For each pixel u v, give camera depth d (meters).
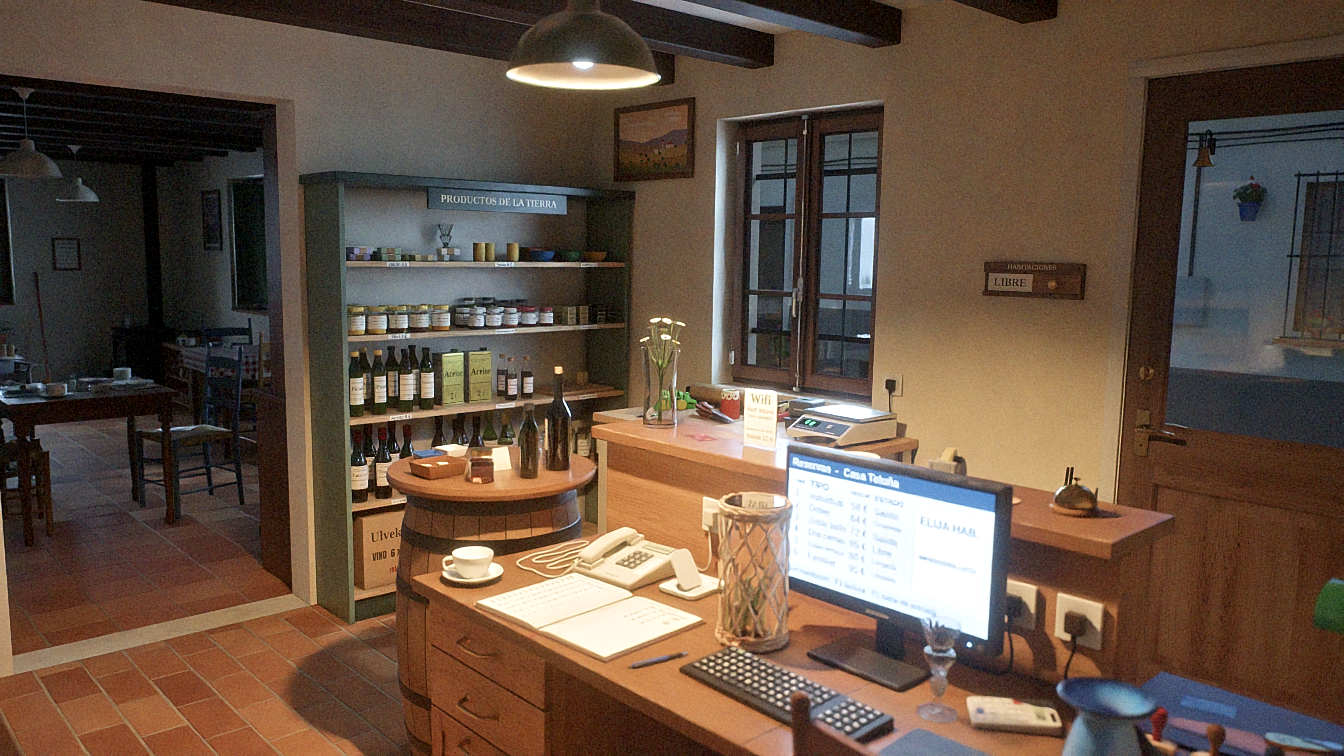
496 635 2.227
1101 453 3.265
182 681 3.556
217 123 6.430
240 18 3.882
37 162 5.100
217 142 7.607
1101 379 3.261
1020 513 1.902
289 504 4.424
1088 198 3.249
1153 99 3.077
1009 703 1.746
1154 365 3.135
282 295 4.304
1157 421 3.142
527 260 4.797
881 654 1.965
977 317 3.579
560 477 2.800
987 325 3.552
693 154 4.562
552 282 5.008
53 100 5.734
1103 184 3.209
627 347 4.976
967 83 3.539
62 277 9.718
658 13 3.729
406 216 4.429
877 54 3.803
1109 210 3.201
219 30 3.835
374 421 4.091
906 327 3.800
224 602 4.348
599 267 5.065
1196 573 3.093
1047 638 1.863
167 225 10.310
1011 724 1.676
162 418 5.457
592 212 5.073
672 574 2.447
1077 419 3.332
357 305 4.178
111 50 3.594
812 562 2.052
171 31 3.722
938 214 3.663
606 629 2.072
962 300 3.618
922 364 3.762
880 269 3.865
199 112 6.272
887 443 3.699
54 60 3.479
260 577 4.684
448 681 2.406
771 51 4.167
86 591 4.466
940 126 3.630
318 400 4.168
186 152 8.684
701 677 1.849
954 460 2.143
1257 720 1.734
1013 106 3.418
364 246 4.203
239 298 8.358
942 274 3.670
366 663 3.736
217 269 9.353
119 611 4.223
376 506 4.137
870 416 3.662
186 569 4.783
